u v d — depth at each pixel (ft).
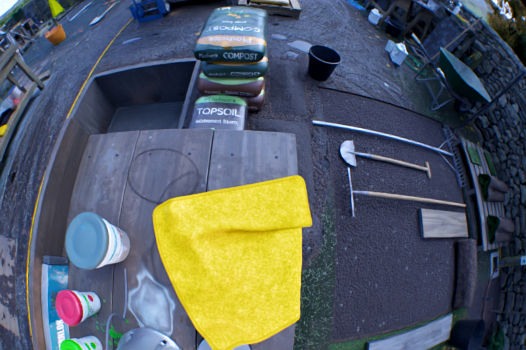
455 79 3.366
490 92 3.344
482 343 2.674
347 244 3.853
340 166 4.283
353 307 3.526
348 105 4.782
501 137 3.419
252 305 1.128
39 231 0.967
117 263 1.191
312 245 3.802
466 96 3.659
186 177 1.341
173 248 1.207
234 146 1.398
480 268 3.451
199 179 1.337
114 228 1.074
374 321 3.414
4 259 3.494
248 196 1.298
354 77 5.039
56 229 1.141
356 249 3.822
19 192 4.106
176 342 1.067
